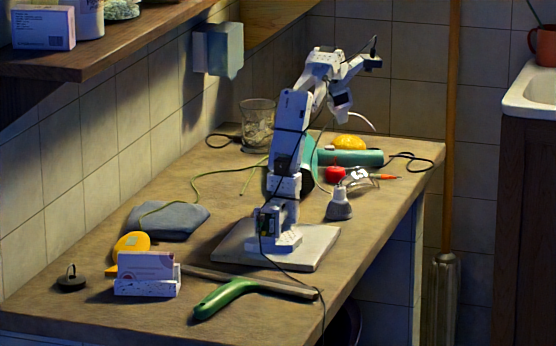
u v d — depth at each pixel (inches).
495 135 145.17
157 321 88.38
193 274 94.82
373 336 125.22
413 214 120.44
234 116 129.60
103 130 103.27
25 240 93.58
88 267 96.27
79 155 99.94
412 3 143.61
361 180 112.23
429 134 147.37
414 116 147.27
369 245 99.79
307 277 94.62
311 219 104.43
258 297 91.67
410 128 147.81
